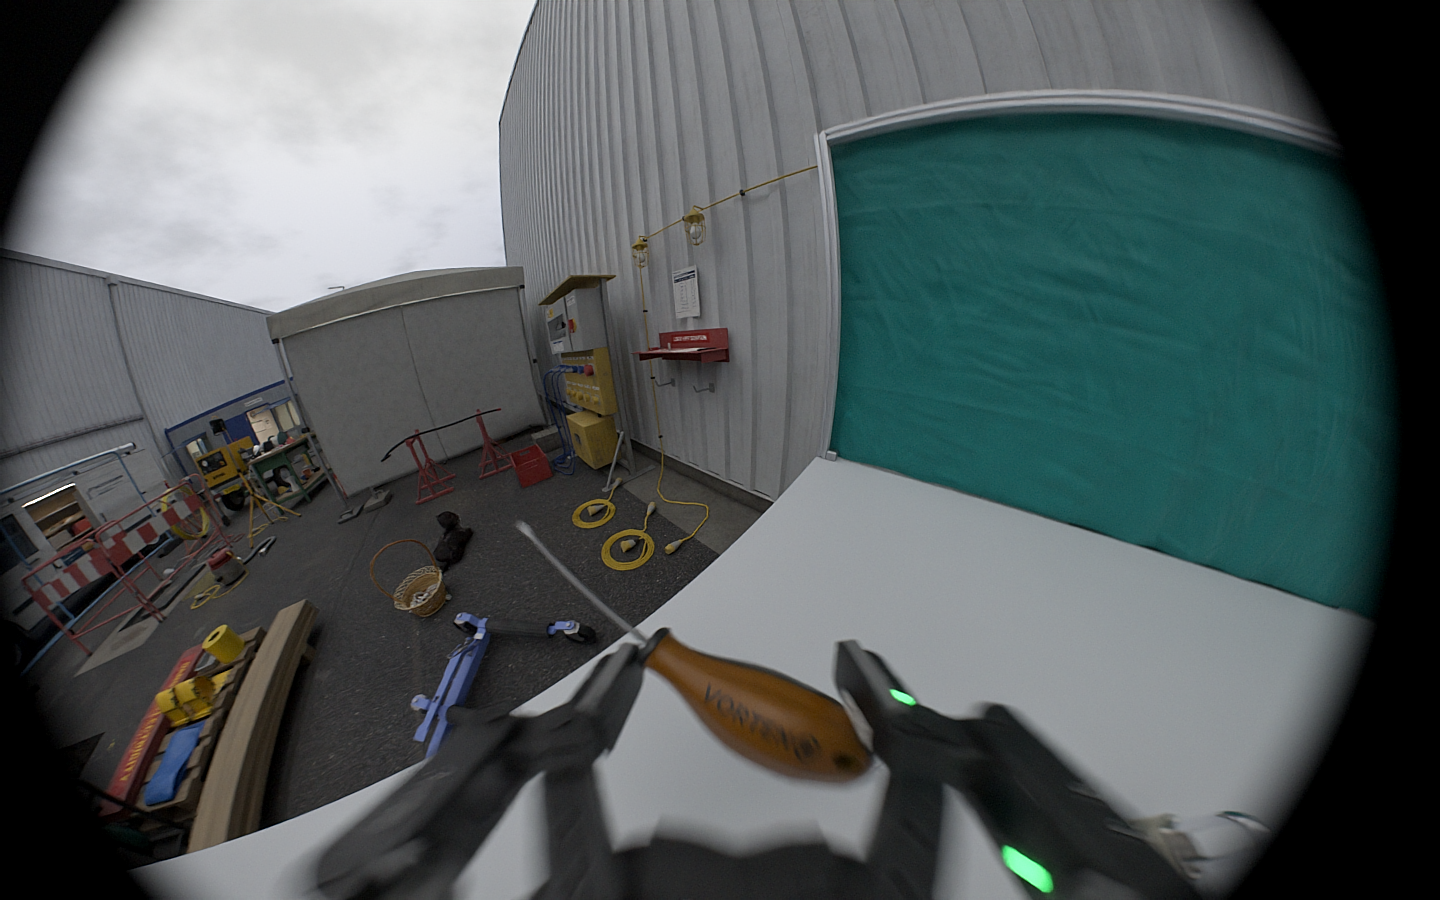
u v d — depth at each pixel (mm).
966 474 290
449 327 2260
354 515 1473
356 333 1520
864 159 234
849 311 360
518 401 3083
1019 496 227
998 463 248
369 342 1649
